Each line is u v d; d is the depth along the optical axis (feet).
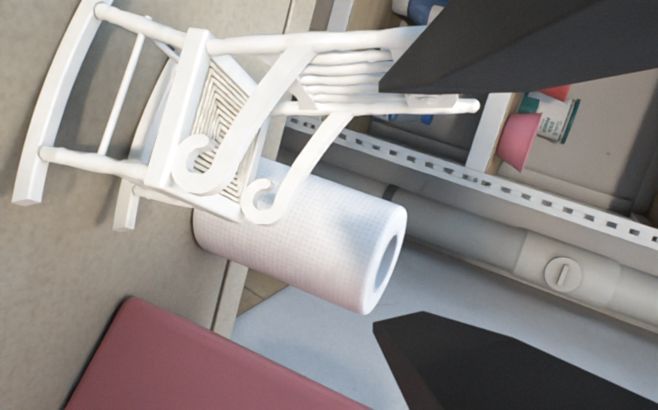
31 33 0.442
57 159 0.448
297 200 0.701
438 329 0.270
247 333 2.894
